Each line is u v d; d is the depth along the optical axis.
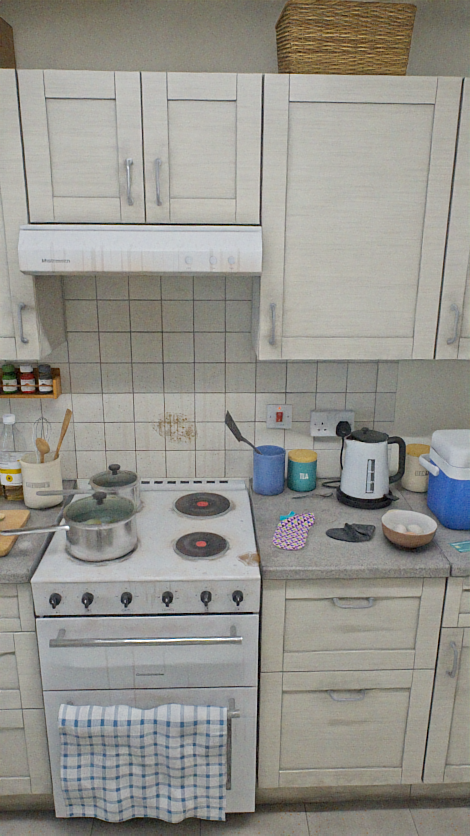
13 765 1.787
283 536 1.756
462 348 1.731
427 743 1.816
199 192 1.591
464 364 2.079
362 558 1.648
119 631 1.624
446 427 2.143
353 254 1.652
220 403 2.086
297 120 1.549
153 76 1.502
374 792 1.961
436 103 1.544
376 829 1.877
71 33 1.747
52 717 1.698
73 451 2.118
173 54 1.772
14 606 1.632
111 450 2.123
